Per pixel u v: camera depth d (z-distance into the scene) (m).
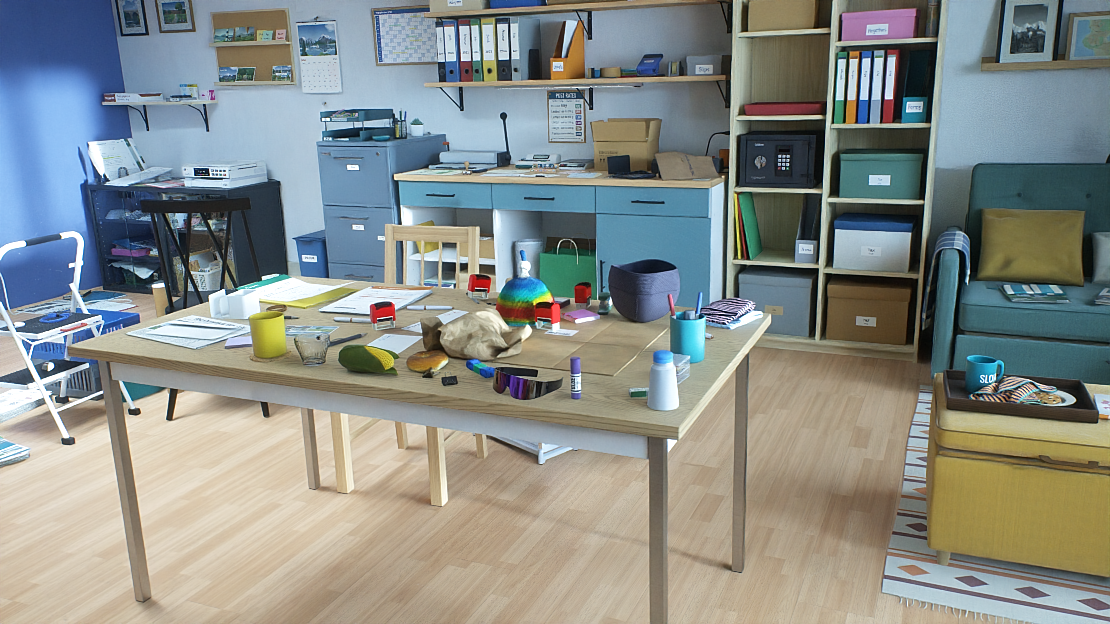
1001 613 2.364
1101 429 2.406
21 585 2.645
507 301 2.380
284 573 2.651
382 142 4.930
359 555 2.734
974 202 4.206
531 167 5.010
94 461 3.478
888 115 4.124
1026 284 3.940
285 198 6.094
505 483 3.176
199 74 6.132
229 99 6.081
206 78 6.116
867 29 4.116
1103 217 4.007
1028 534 2.450
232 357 2.193
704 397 1.843
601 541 2.770
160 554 2.783
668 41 4.802
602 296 2.458
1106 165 3.985
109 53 6.300
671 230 4.401
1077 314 3.548
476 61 4.940
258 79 5.930
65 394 4.114
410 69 5.471
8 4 5.645
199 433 3.714
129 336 2.400
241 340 2.302
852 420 3.645
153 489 3.223
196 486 3.234
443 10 5.018
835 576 2.552
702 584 2.528
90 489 3.242
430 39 5.359
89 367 4.085
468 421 1.943
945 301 3.740
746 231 4.512
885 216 4.420
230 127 6.135
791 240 4.764
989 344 3.699
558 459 3.358
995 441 2.420
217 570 2.680
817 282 4.628
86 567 2.726
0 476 3.377
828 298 4.431
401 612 2.440
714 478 3.168
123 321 4.223
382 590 2.546
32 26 5.791
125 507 2.463
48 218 5.980
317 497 3.117
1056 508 2.409
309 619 2.424
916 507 2.920
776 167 4.377
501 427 1.912
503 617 2.403
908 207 4.495
